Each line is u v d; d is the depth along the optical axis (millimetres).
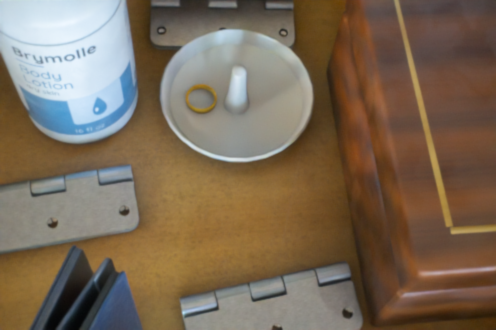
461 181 334
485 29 377
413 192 330
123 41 382
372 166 377
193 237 418
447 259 316
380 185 362
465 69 364
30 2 329
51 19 332
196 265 411
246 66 469
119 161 437
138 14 489
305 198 435
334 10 503
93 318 288
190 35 475
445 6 382
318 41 489
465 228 323
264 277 410
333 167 446
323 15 500
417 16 377
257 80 466
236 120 452
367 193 388
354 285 412
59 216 409
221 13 481
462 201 330
